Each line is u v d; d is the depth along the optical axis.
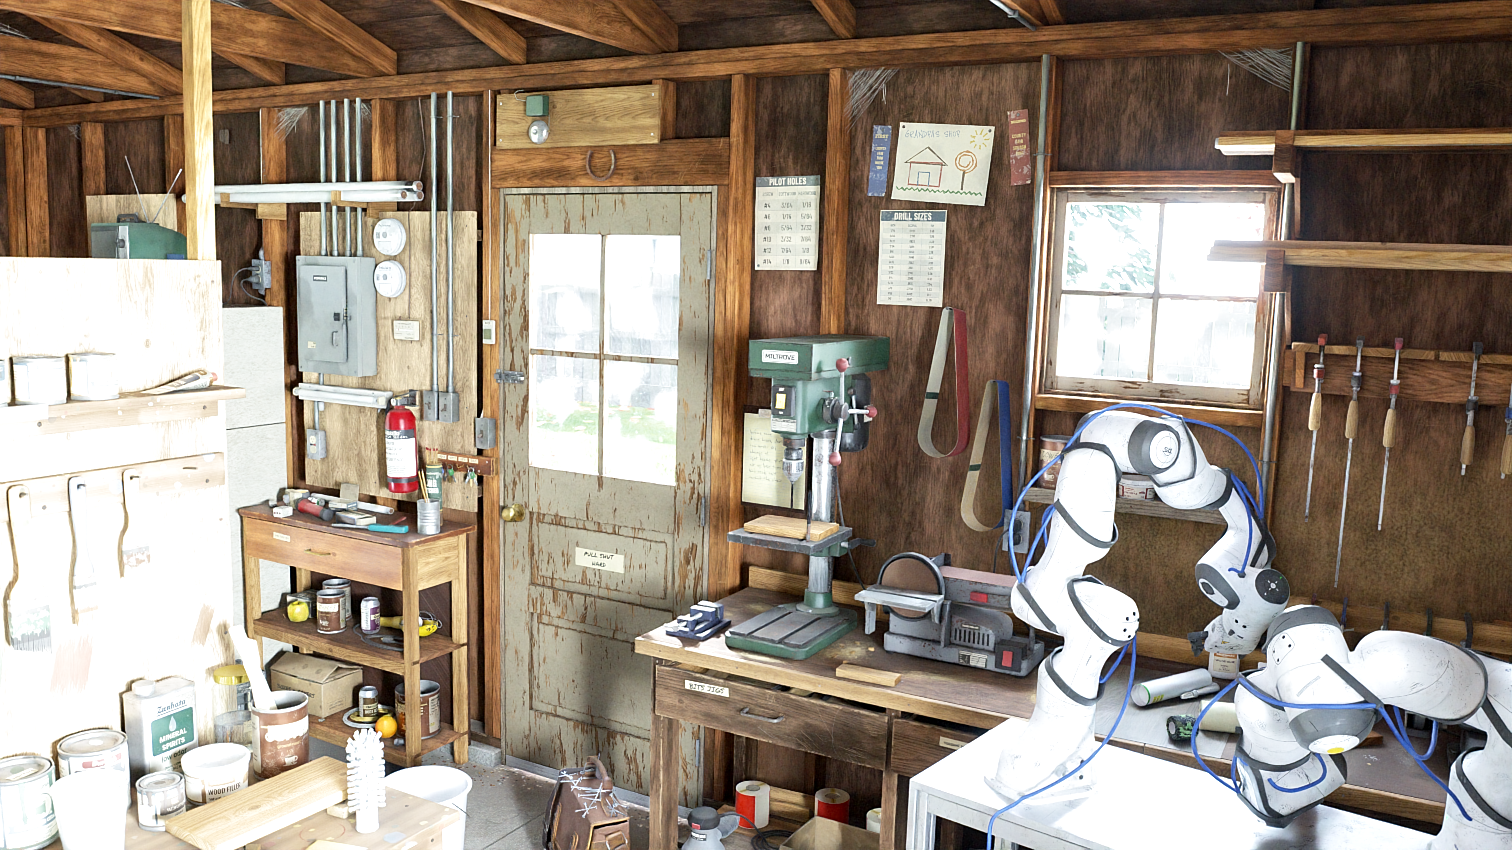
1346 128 2.755
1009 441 3.204
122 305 2.025
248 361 4.329
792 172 3.483
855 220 3.401
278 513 4.146
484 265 3.989
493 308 3.989
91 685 2.037
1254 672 1.795
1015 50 3.033
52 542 1.952
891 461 3.430
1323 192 2.796
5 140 5.274
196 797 2.011
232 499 4.323
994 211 3.198
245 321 4.300
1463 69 2.622
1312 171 2.802
